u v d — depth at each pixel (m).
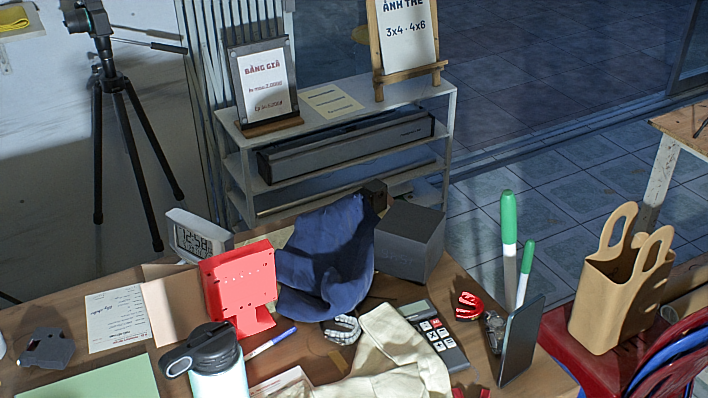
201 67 2.267
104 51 1.906
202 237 1.229
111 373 1.116
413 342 1.134
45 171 2.186
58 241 2.340
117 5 2.023
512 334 1.020
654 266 1.634
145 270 1.125
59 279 2.421
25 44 1.958
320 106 2.285
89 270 2.461
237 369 0.914
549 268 2.651
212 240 1.217
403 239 1.240
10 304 2.379
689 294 2.161
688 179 3.122
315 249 1.317
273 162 2.195
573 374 1.739
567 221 2.884
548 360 1.138
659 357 1.454
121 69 2.130
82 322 1.219
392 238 1.251
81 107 2.133
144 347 1.171
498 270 2.644
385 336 1.153
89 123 2.172
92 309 1.245
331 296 1.190
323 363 1.139
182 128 2.339
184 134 2.355
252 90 2.103
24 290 2.377
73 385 1.097
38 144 2.129
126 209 2.401
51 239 2.323
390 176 2.514
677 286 2.188
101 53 1.909
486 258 2.701
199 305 1.155
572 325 1.770
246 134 2.121
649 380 1.499
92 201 2.322
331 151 2.276
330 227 1.333
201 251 1.263
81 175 2.253
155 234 2.138
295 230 1.366
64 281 2.435
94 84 2.114
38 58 1.995
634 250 1.775
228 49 2.020
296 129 2.166
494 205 2.980
